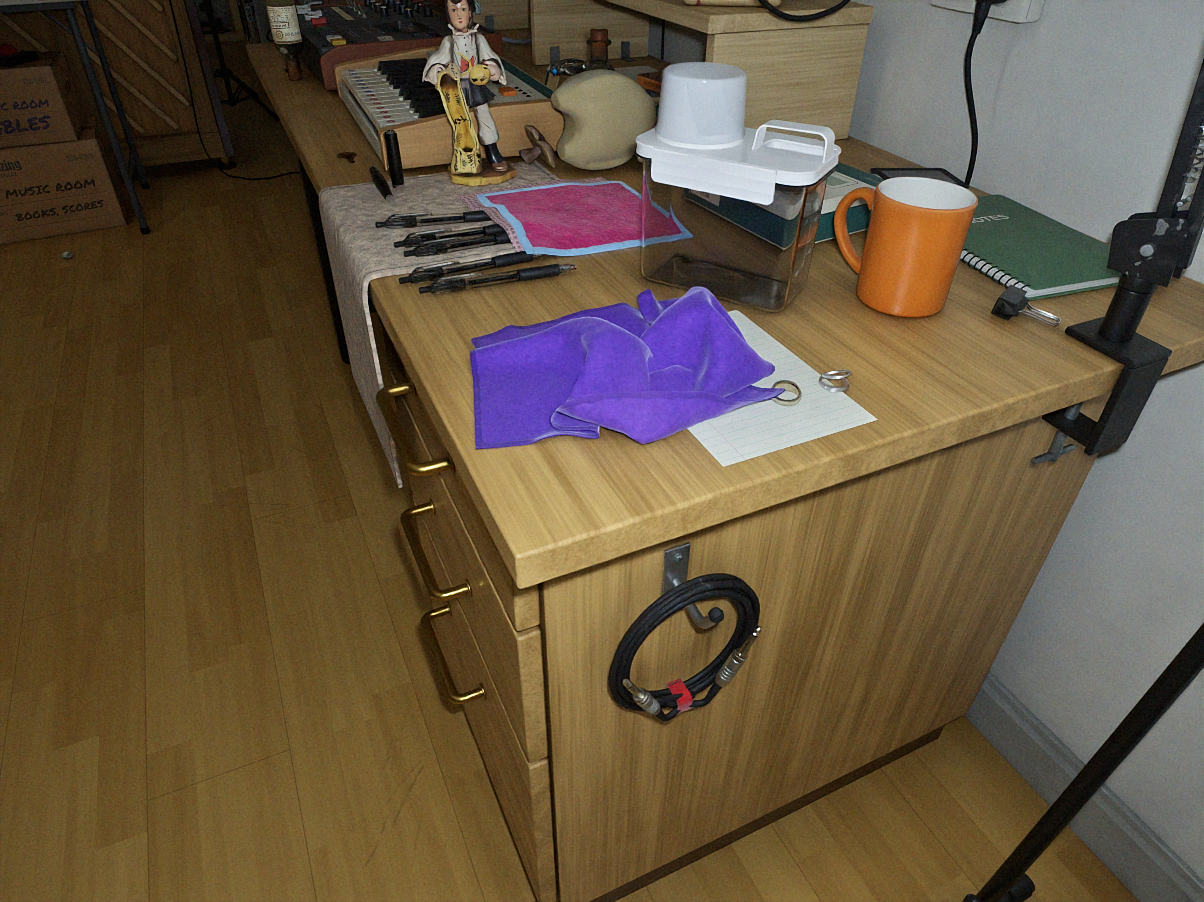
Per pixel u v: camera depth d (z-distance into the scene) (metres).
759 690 0.796
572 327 0.571
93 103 2.863
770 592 0.698
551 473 0.487
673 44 1.487
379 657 1.272
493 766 0.941
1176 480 0.823
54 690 1.209
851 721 0.949
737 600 0.626
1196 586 0.832
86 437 1.733
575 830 0.794
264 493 1.591
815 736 0.926
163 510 1.546
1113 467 0.886
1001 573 0.897
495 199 0.845
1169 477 0.830
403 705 1.201
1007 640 1.100
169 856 1.012
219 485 1.609
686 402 0.506
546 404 0.541
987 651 1.018
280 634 1.306
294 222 2.753
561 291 0.689
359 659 1.268
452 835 1.042
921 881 1.002
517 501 0.465
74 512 1.536
